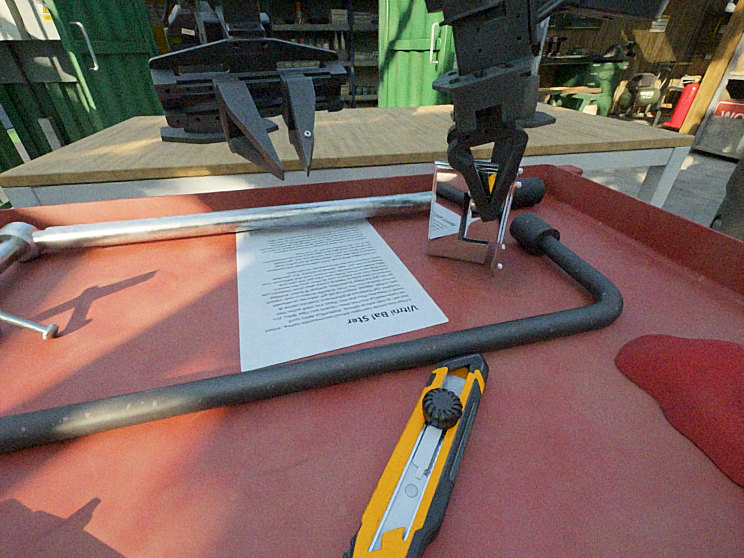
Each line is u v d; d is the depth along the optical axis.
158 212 0.372
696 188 2.965
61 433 0.173
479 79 0.191
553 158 0.565
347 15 4.615
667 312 0.263
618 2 0.198
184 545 0.142
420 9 2.332
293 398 0.202
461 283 0.298
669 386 0.192
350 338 0.242
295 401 0.200
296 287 0.294
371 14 4.551
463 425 0.172
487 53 0.230
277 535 0.145
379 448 0.176
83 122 2.707
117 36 2.164
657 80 6.091
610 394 0.202
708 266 0.292
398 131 0.648
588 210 0.403
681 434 0.181
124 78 2.195
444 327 0.252
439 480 0.149
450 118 0.762
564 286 0.293
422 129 0.662
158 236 0.349
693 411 0.176
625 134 0.607
